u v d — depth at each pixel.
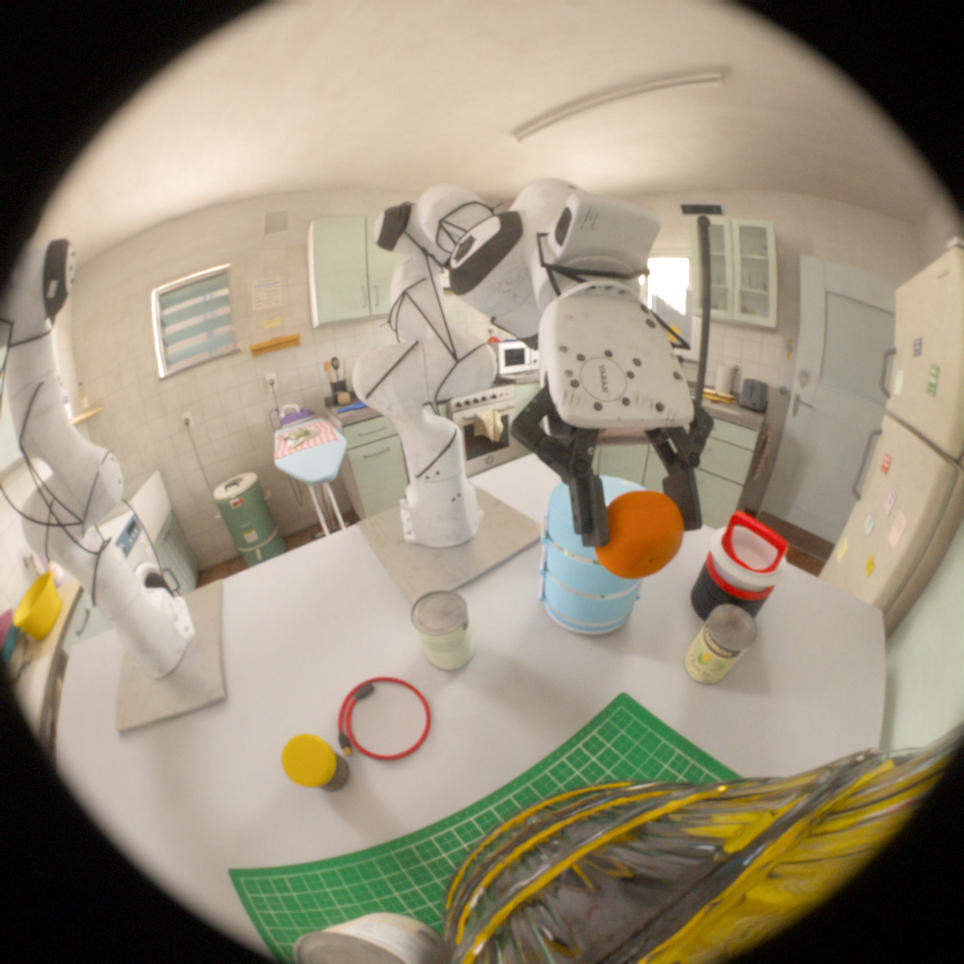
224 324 1.343
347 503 2.326
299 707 0.292
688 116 0.542
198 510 1.495
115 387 0.810
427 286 0.500
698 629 0.392
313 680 0.337
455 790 0.223
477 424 2.156
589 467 0.171
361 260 1.465
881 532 0.363
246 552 1.542
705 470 1.683
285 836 0.117
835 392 1.093
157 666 0.230
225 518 1.420
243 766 0.181
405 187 1.566
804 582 0.410
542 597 0.465
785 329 1.309
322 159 0.908
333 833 0.145
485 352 0.490
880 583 0.295
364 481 1.785
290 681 0.326
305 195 1.209
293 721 0.270
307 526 2.144
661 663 0.354
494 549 0.596
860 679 0.182
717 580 0.377
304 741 0.210
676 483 0.183
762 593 0.328
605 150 1.082
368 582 0.531
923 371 0.187
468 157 1.248
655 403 0.174
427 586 0.510
